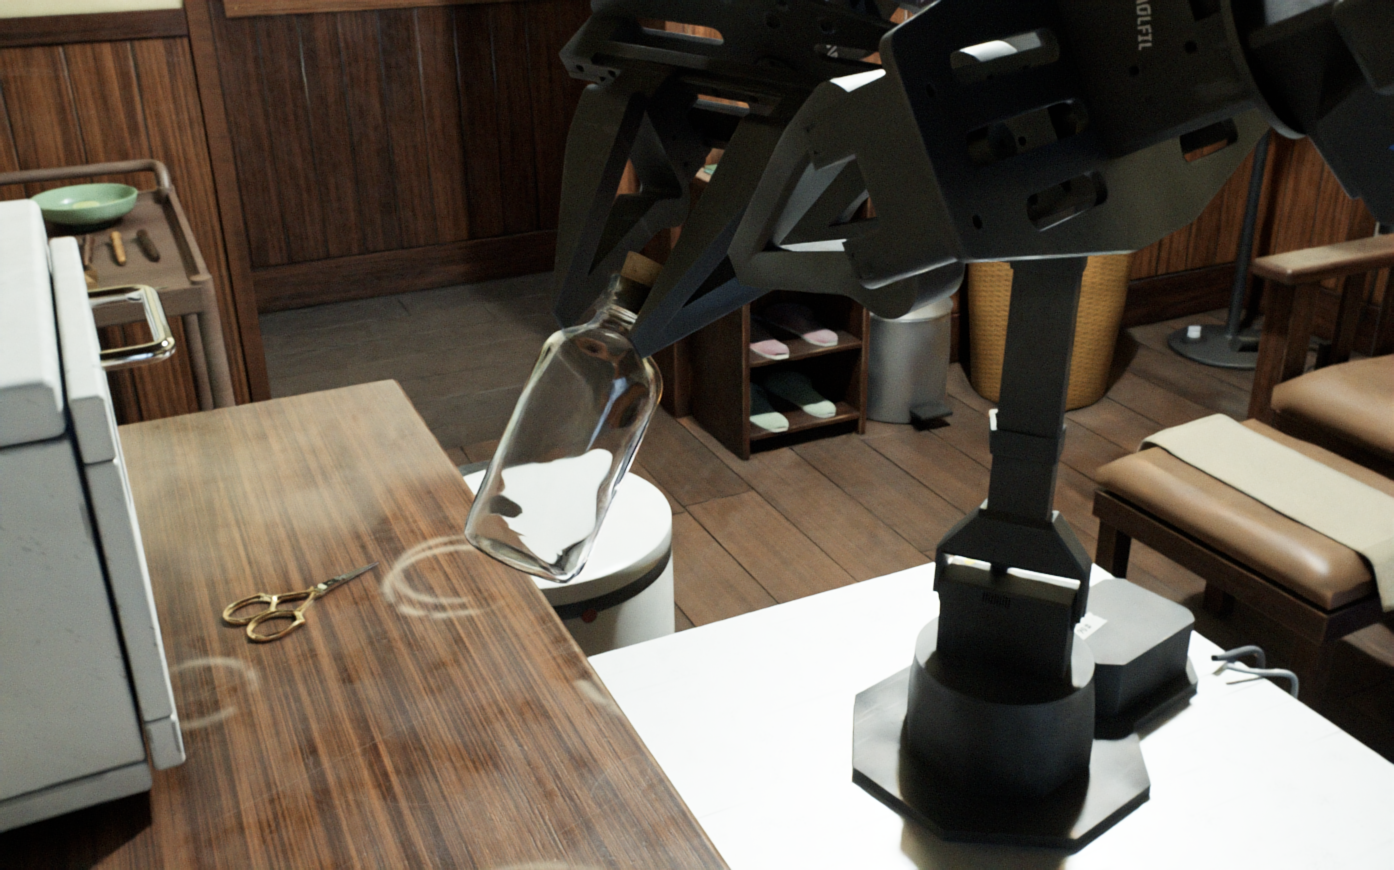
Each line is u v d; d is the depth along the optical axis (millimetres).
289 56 3730
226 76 3677
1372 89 222
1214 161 301
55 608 590
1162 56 253
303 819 643
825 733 957
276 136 3795
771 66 426
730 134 438
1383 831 858
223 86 3685
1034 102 251
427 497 960
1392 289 2425
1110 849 845
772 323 3126
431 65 3914
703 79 419
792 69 421
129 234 2173
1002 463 856
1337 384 2245
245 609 821
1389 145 230
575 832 633
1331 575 1790
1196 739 947
